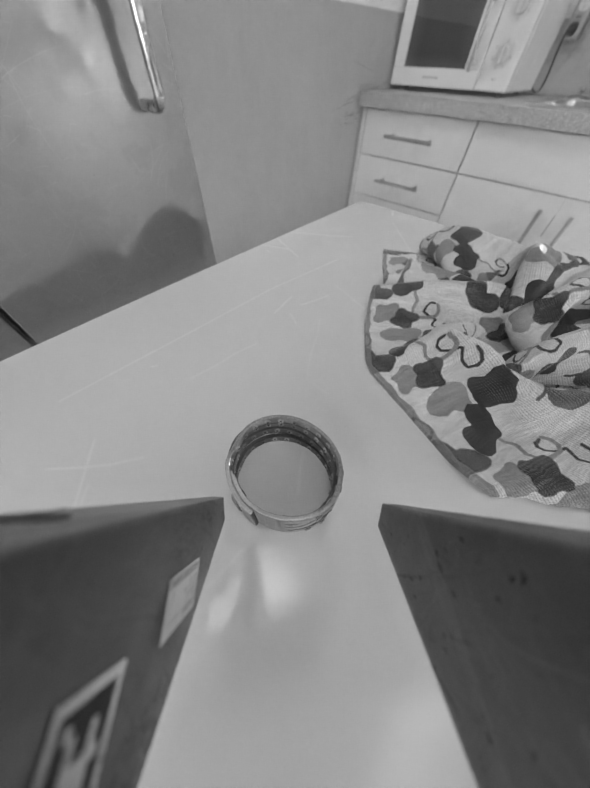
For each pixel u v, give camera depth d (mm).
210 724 106
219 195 849
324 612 129
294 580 136
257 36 685
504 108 789
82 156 279
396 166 1097
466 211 1025
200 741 104
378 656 119
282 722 107
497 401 187
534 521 155
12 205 262
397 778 99
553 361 186
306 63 812
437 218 1104
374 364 222
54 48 229
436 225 424
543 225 903
